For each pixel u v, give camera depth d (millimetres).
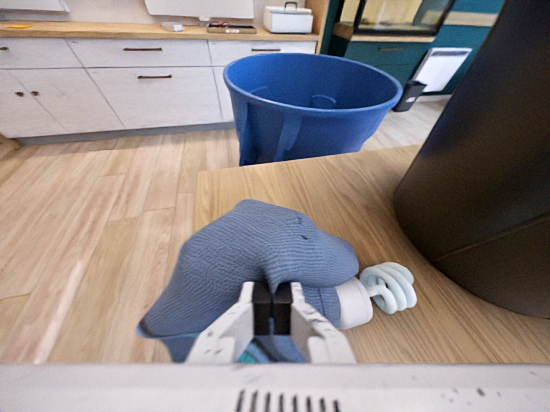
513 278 151
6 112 1259
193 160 1466
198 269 99
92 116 1405
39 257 907
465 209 158
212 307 100
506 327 177
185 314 103
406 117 2196
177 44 1203
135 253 944
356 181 306
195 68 1329
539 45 103
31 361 663
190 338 145
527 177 116
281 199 271
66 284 834
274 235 98
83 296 806
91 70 1199
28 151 1443
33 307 771
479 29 1983
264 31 1359
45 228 1013
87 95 1296
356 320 145
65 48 1094
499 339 170
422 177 203
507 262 147
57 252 928
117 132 1589
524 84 110
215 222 110
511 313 185
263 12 1444
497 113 126
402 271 168
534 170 113
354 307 145
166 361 680
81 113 1372
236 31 1217
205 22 1357
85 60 1155
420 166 210
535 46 105
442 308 185
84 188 1218
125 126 1520
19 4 1113
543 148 107
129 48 1134
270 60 775
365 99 743
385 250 224
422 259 219
